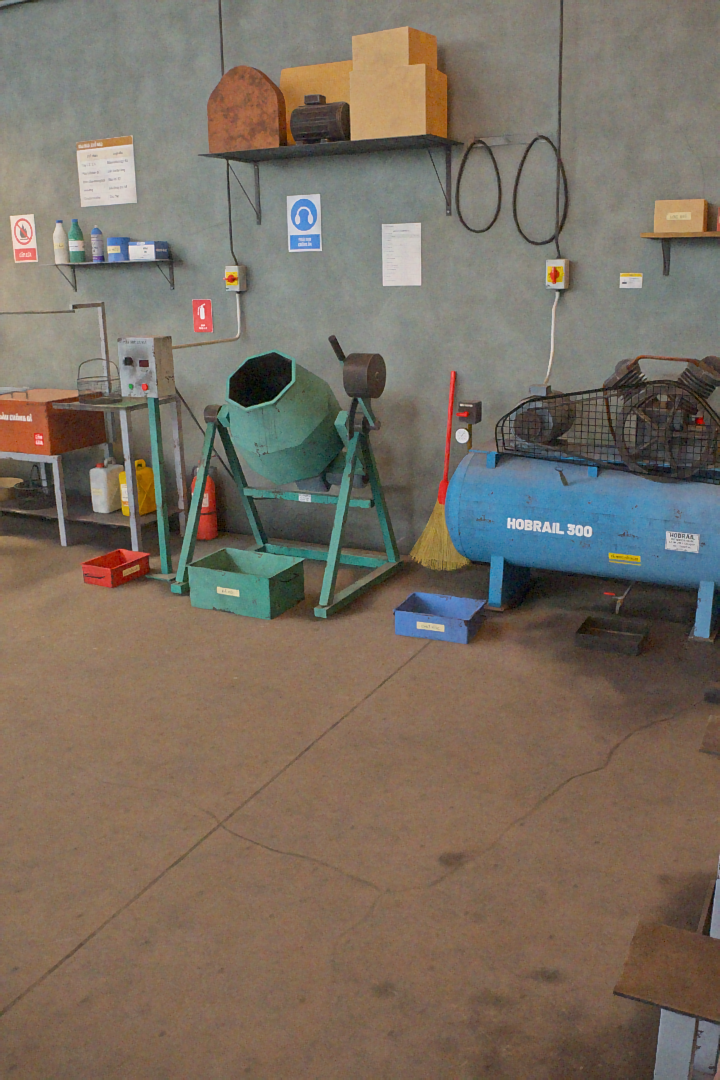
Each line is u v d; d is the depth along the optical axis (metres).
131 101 5.120
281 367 4.519
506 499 4.069
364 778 2.870
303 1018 1.938
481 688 3.466
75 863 2.469
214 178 5.011
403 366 4.801
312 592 4.527
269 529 5.441
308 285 4.925
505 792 2.776
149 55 4.995
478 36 4.208
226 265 5.117
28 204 5.633
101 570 4.643
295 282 4.954
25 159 5.556
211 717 3.281
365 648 3.852
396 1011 1.952
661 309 4.165
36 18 5.263
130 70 5.072
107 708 3.359
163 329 5.416
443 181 4.459
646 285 4.168
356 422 4.282
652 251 4.118
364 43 4.142
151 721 3.257
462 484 4.167
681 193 4.002
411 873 2.411
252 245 5.013
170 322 5.382
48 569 4.952
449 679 3.548
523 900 2.295
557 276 4.251
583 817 2.639
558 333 4.402
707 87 3.847
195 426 5.490
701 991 1.022
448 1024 1.914
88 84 5.218
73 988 2.025
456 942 2.155
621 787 2.786
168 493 5.712
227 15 4.732
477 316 4.557
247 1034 1.897
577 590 4.480
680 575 3.846
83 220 5.476
